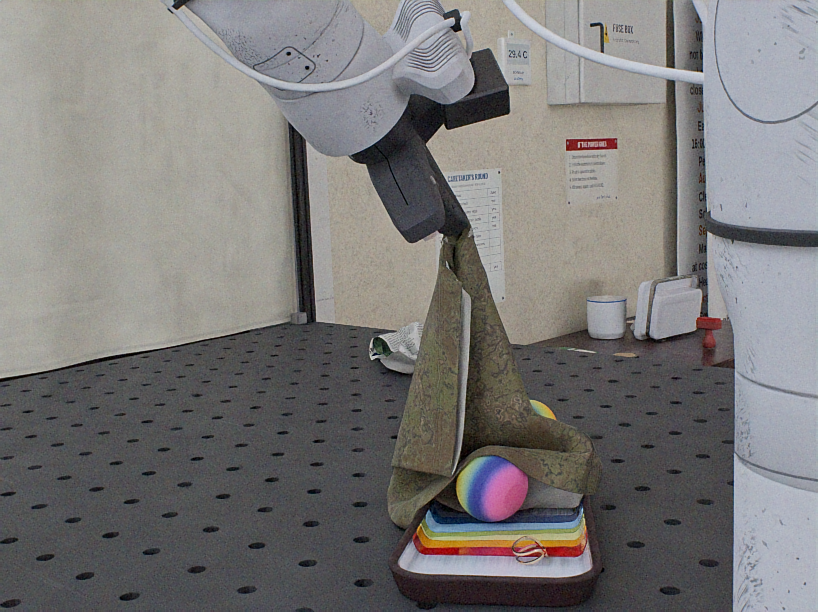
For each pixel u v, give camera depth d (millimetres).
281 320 1662
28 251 1323
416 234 619
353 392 1150
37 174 1322
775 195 315
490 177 2088
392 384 1181
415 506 708
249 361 1354
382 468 866
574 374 1192
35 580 661
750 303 331
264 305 1629
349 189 1813
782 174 311
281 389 1181
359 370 1267
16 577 667
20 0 1290
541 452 713
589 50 426
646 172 2520
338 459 897
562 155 2264
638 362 1242
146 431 1020
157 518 767
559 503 731
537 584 582
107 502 809
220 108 1533
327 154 615
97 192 1401
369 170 633
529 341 2226
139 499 813
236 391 1180
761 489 333
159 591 636
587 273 2368
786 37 301
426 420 726
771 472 328
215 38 1519
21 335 1327
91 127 1385
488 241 2098
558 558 645
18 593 642
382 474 849
